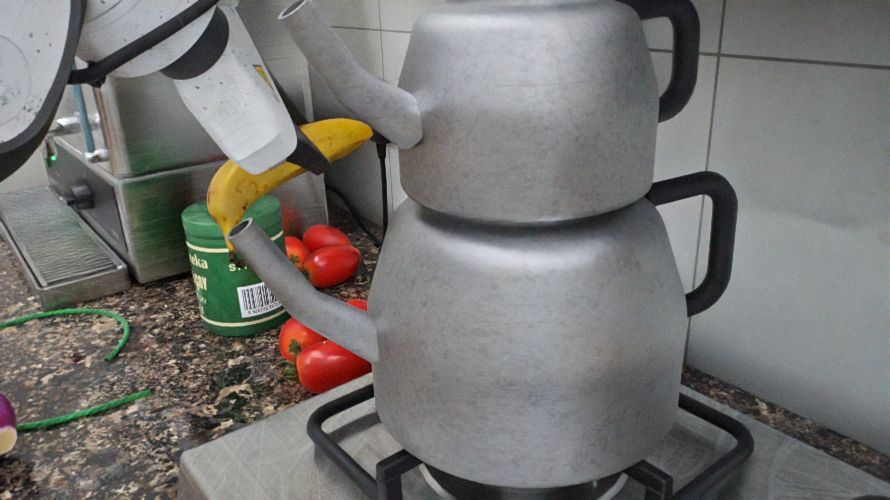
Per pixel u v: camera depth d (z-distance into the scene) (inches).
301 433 18.34
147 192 32.40
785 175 21.35
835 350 21.57
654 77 13.08
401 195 39.13
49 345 29.42
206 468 17.16
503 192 12.27
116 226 33.92
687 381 25.15
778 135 21.19
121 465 21.92
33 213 42.38
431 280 13.17
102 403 25.20
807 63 19.95
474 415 13.14
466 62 11.94
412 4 33.71
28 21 9.42
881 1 18.06
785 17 20.09
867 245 19.98
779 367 23.27
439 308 13.06
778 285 22.51
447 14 12.41
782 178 21.45
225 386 25.97
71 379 26.81
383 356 14.44
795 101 20.51
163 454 22.36
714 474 15.38
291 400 24.96
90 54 12.67
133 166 31.68
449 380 13.09
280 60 34.67
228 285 28.55
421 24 12.90
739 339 24.22
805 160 20.74
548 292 12.46
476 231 13.16
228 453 17.67
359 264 34.54
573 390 12.71
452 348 12.94
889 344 20.23
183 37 13.03
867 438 21.50
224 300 28.83
